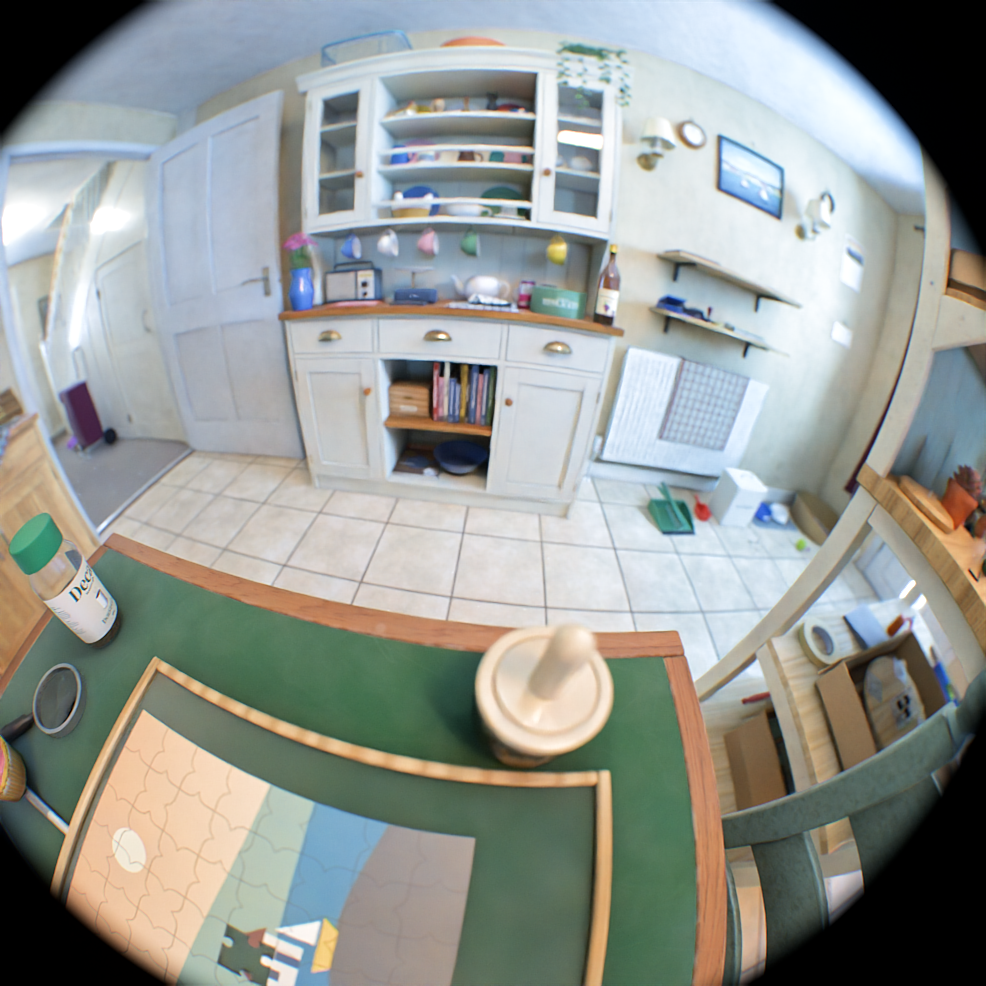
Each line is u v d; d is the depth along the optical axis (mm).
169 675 188
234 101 731
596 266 1094
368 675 239
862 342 927
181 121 731
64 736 103
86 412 1650
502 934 75
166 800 107
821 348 1072
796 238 808
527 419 1250
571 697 156
